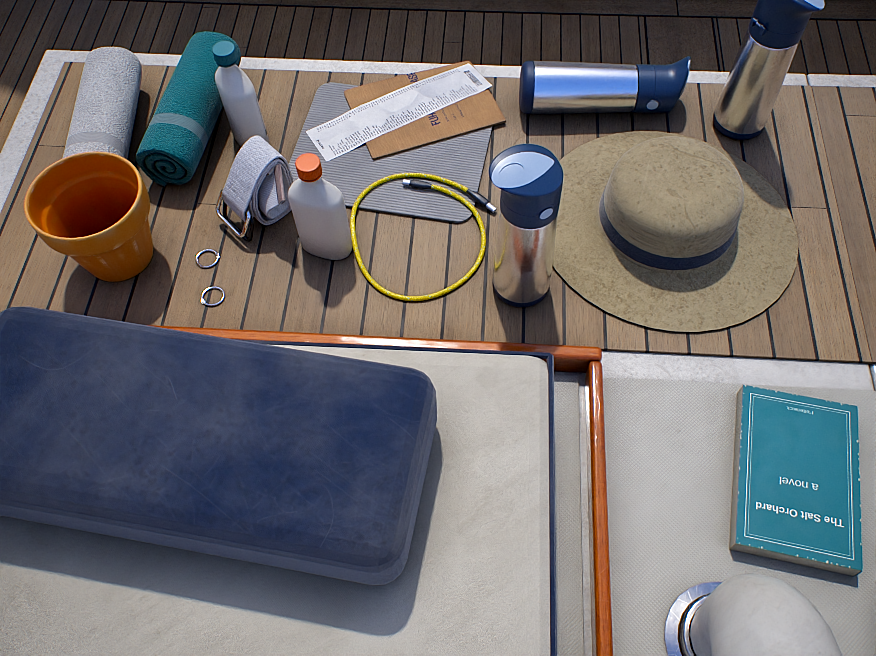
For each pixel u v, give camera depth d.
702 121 1.243
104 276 1.095
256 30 2.256
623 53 2.182
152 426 0.766
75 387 0.788
